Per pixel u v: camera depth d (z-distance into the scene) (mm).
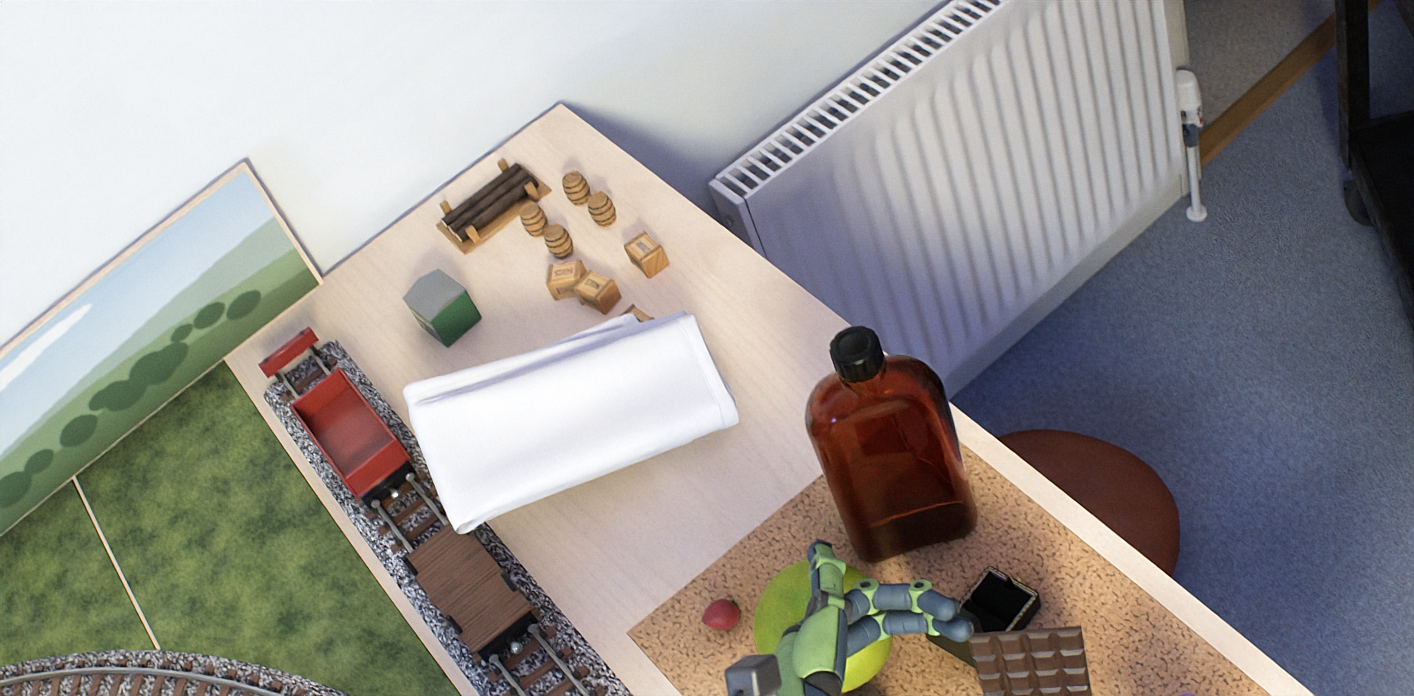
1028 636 895
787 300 1298
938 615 864
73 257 1353
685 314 1256
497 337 1375
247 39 1351
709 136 1738
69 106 1278
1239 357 2130
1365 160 2032
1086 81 1944
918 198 1871
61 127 1283
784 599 996
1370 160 2033
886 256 1890
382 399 1368
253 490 1344
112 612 1299
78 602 1320
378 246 1511
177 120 1350
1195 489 2016
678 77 1669
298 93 1411
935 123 1812
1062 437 2033
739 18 1676
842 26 1771
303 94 1415
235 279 1437
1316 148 2334
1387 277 2128
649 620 1131
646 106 1664
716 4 1648
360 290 1476
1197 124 2163
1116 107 2020
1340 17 1909
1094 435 2127
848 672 985
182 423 1432
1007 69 1840
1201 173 2378
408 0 1430
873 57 1825
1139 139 2089
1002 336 2247
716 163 1765
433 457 1167
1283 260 2214
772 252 1760
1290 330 2129
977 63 1808
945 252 1945
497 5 1490
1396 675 1734
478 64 1513
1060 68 1905
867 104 1732
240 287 1444
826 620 836
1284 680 938
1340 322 2107
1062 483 1966
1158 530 1894
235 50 1350
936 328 2017
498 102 1550
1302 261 2201
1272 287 2189
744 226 1715
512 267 1430
